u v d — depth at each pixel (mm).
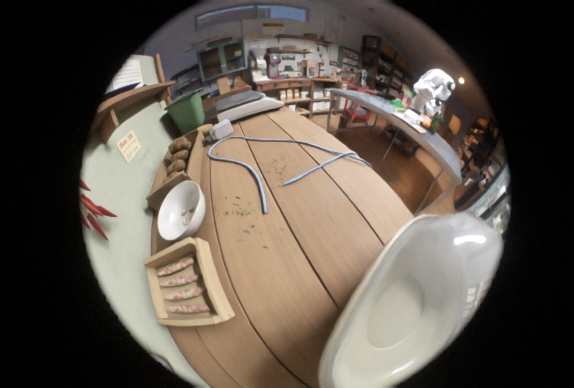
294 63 1592
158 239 160
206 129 357
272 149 307
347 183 242
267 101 422
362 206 212
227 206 214
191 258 139
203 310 94
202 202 179
